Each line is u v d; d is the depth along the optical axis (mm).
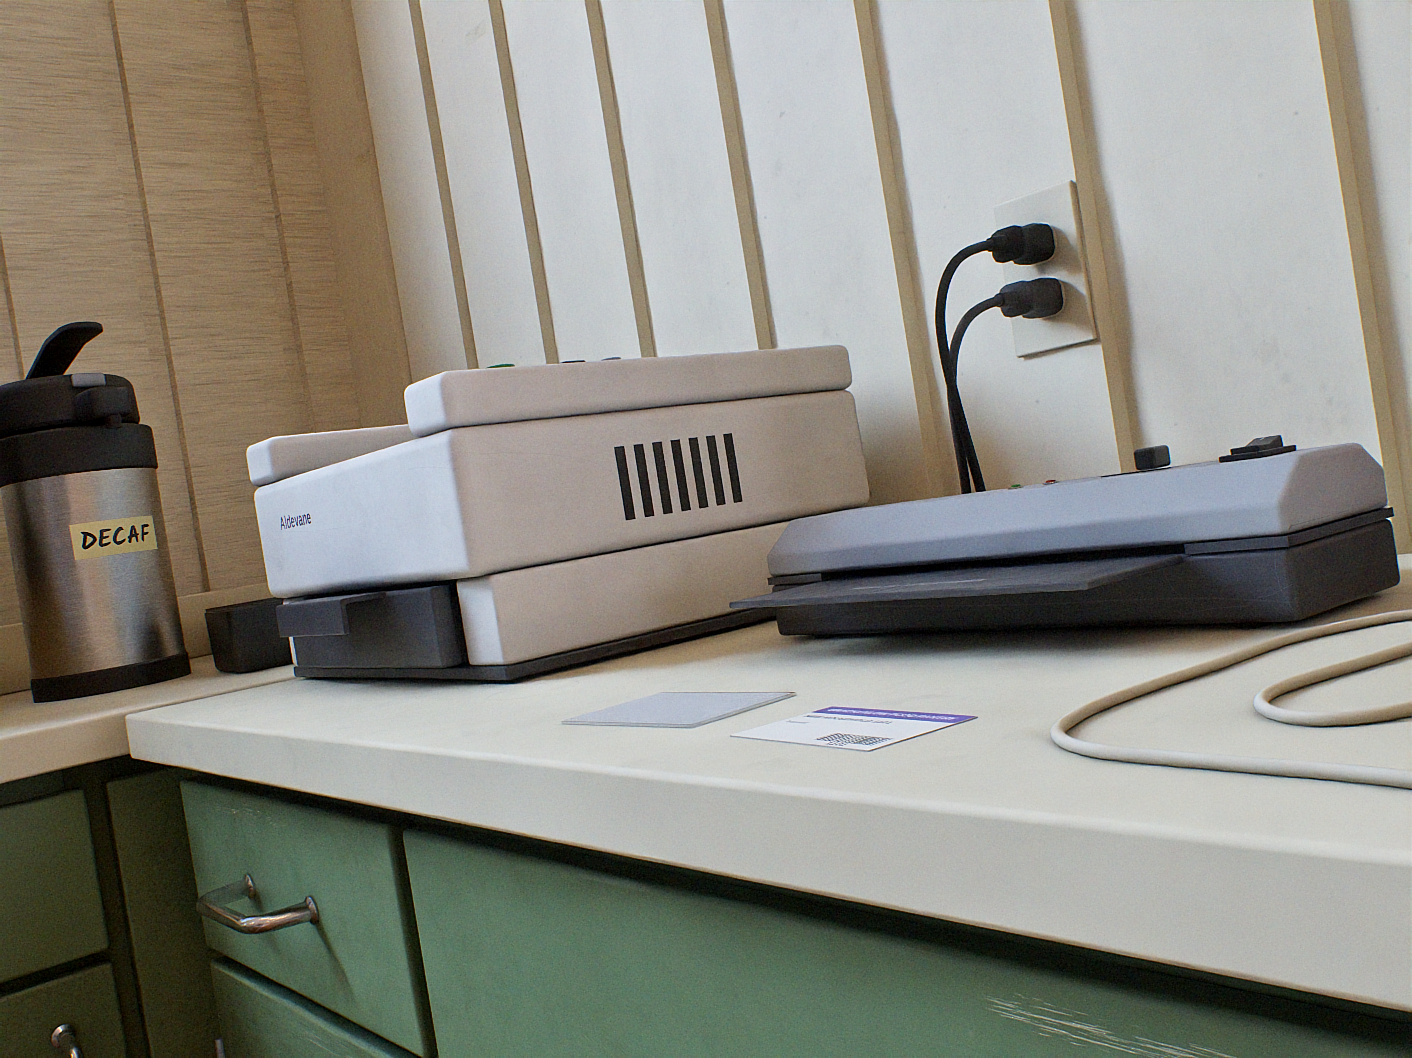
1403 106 750
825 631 793
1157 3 857
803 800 414
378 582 925
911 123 1028
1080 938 337
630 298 1341
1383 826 289
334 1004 830
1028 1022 387
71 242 1656
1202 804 328
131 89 1717
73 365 1645
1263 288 827
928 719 491
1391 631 524
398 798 653
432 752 617
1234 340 847
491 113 1499
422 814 634
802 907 475
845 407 1024
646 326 1345
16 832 1037
